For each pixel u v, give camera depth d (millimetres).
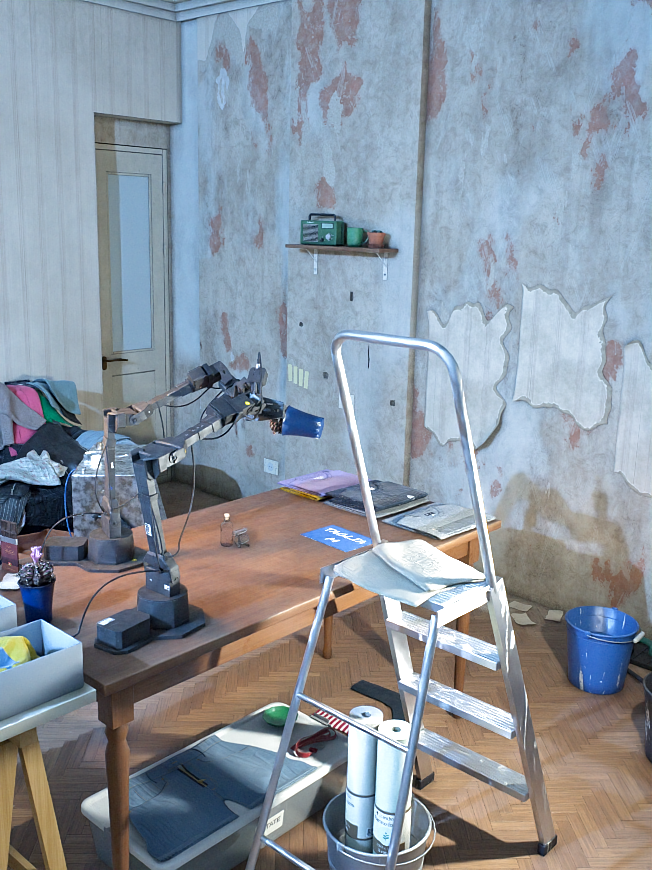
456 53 4109
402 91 4275
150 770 2628
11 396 4600
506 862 2522
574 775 2930
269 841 2236
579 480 4014
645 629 3907
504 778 2528
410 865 2206
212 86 5224
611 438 3881
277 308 5138
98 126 5214
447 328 4367
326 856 2526
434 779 2889
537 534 4202
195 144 5444
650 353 3708
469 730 3174
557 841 2613
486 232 4144
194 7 5163
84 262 5163
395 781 2178
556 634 3940
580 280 3867
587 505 4006
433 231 4340
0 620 2064
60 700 1876
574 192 3826
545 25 3801
